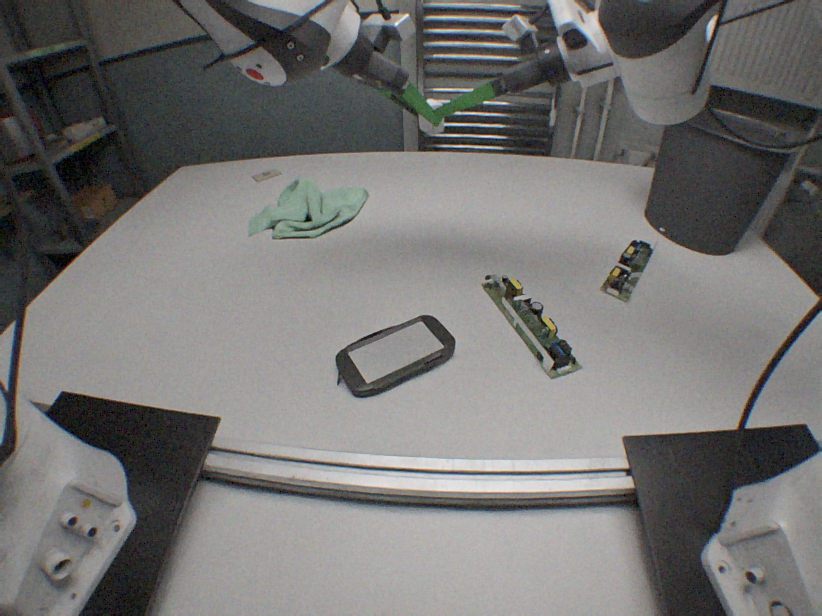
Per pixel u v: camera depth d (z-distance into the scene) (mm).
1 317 1220
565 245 753
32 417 262
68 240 1392
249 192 1002
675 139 664
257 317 624
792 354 506
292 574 337
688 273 679
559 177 1011
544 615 299
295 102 1359
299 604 315
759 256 725
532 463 382
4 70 840
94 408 431
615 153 1354
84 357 562
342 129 1429
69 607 249
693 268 691
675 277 670
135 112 1385
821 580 183
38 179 1348
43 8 1051
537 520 371
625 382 498
